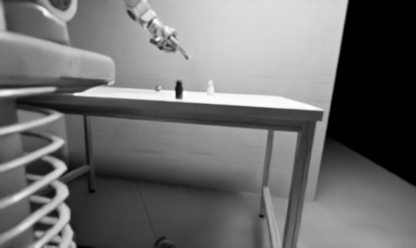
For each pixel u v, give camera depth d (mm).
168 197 1532
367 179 2016
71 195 1498
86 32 1627
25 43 286
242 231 1210
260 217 1346
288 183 1577
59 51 341
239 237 1161
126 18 1552
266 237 1171
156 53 1563
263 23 1398
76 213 1301
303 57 1395
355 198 1646
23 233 355
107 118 1739
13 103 327
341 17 1314
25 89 290
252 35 1424
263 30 1406
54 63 331
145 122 1686
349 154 2791
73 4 453
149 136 1704
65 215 394
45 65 315
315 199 1602
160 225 1228
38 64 304
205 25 1464
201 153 1653
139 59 1594
